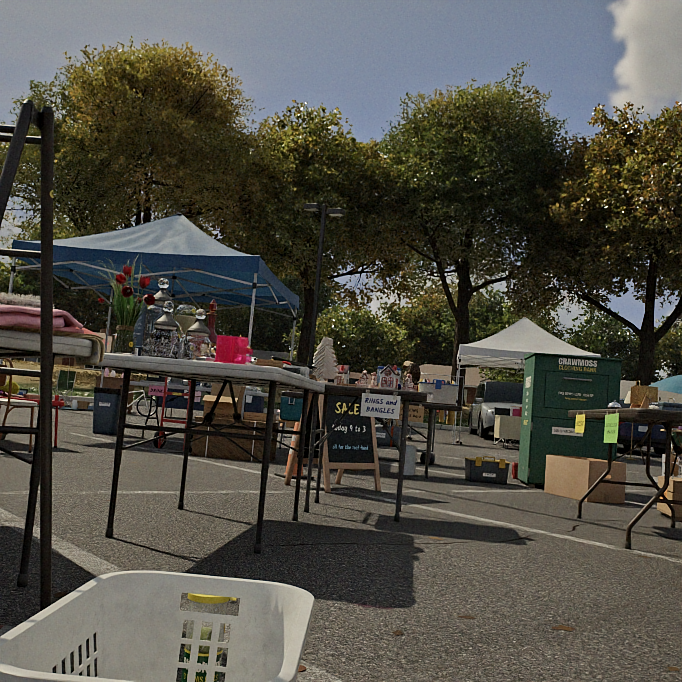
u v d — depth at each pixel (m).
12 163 1.310
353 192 36.438
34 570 2.481
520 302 37.446
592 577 3.185
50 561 1.546
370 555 3.246
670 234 30.897
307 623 1.183
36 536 3.035
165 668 1.390
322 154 35.293
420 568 3.061
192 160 35.547
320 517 4.244
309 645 1.949
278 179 34.971
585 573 3.260
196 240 9.962
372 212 35.693
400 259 40.554
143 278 3.049
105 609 1.344
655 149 33.697
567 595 2.798
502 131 37.259
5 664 0.902
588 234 35.120
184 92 35.836
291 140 35.637
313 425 4.447
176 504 4.264
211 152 34.370
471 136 39.507
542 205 37.117
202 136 33.901
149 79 35.572
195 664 1.391
